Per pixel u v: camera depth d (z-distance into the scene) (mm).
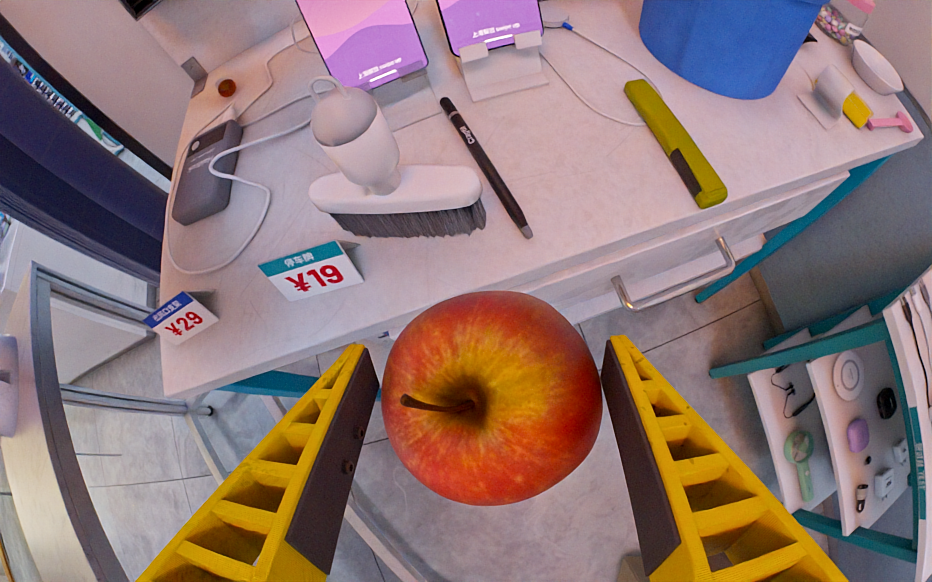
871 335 362
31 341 282
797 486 627
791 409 688
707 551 52
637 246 258
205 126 297
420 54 245
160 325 228
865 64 234
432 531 934
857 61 247
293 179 279
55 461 227
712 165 240
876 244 507
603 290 333
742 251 667
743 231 308
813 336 731
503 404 78
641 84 253
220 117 327
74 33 186
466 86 286
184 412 967
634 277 326
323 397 78
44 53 167
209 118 332
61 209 291
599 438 965
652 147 250
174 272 272
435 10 330
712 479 56
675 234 258
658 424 65
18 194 203
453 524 936
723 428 920
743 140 244
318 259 220
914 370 268
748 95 249
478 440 79
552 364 80
